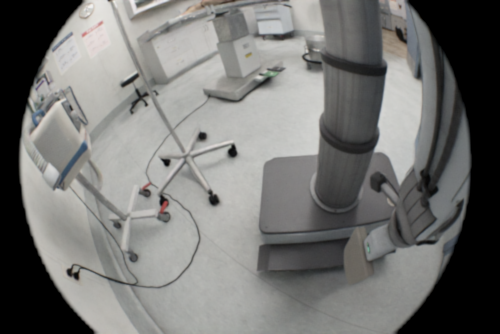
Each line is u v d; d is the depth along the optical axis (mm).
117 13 392
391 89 1248
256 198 907
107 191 1241
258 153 1100
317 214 531
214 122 1429
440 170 52
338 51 234
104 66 1884
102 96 2086
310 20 2532
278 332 453
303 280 591
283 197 603
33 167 413
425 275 332
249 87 1561
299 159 689
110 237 918
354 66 221
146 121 1846
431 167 68
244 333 475
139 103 2410
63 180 406
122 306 466
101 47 1662
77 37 1172
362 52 203
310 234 514
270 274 645
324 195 518
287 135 1142
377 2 127
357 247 237
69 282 270
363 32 176
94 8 1094
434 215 79
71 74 1423
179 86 2283
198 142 1312
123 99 2433
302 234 517
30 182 337
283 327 465
